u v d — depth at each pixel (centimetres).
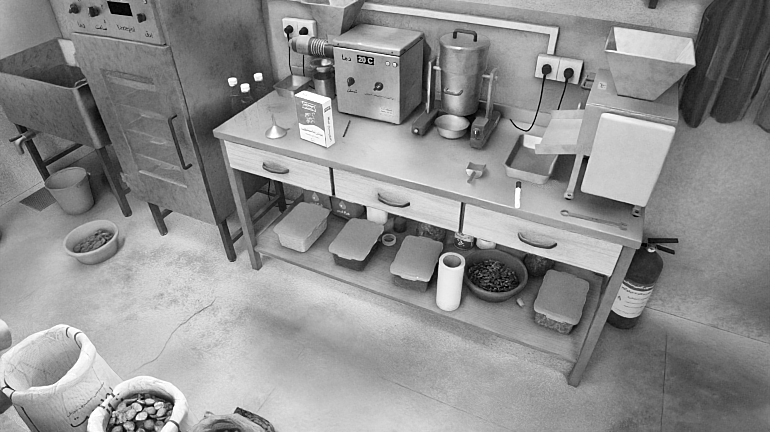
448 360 212.7
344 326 228.0
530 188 168.5
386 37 194.1
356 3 192.6
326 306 237.7
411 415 192.6
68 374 145.6
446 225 178.7
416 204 179.1
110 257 265.4
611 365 208.9
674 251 210.6
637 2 162.4
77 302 240.1
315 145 192.8
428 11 194.6
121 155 240.6
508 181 171.9
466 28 194.5
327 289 246.4
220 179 232.2
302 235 238.0
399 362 212.2
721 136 174.9
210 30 200.6
